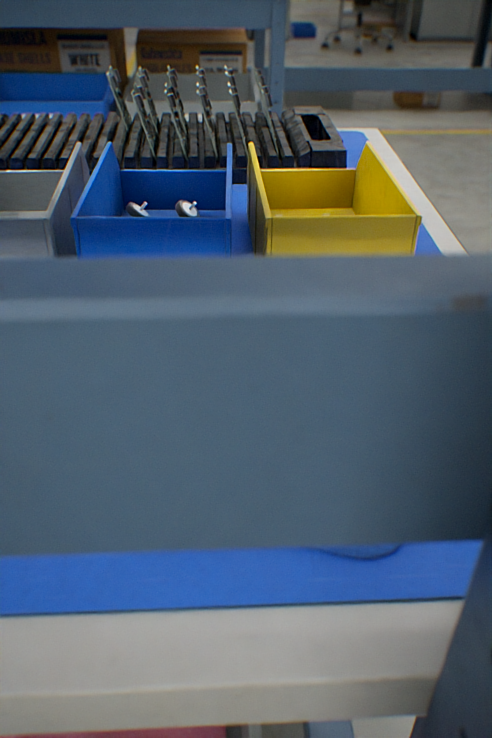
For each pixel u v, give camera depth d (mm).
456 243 600
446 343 176
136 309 166
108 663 271
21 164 682
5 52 2067
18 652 275
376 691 273
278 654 276
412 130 3895
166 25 1807
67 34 2045
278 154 716
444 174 3297
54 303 165
